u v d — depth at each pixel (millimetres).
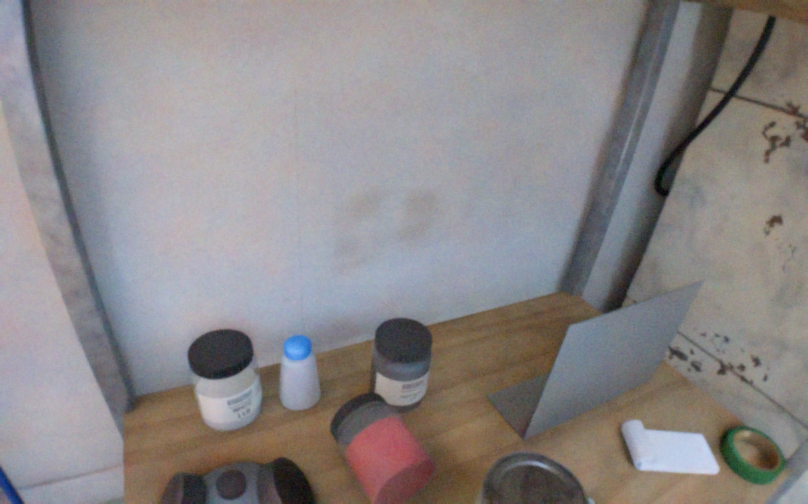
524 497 408
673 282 907
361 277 717
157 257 547
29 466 612
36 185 398
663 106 839
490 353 766
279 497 435
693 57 805
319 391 642
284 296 669
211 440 564
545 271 942
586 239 891
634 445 582
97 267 517
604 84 736
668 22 659
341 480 534
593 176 850
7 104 351
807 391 677
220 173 530
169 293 580
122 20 401
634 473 569
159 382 646
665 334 654
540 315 878
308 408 628
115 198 487
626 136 765
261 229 594
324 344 760
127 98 441
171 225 535
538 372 734
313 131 555
